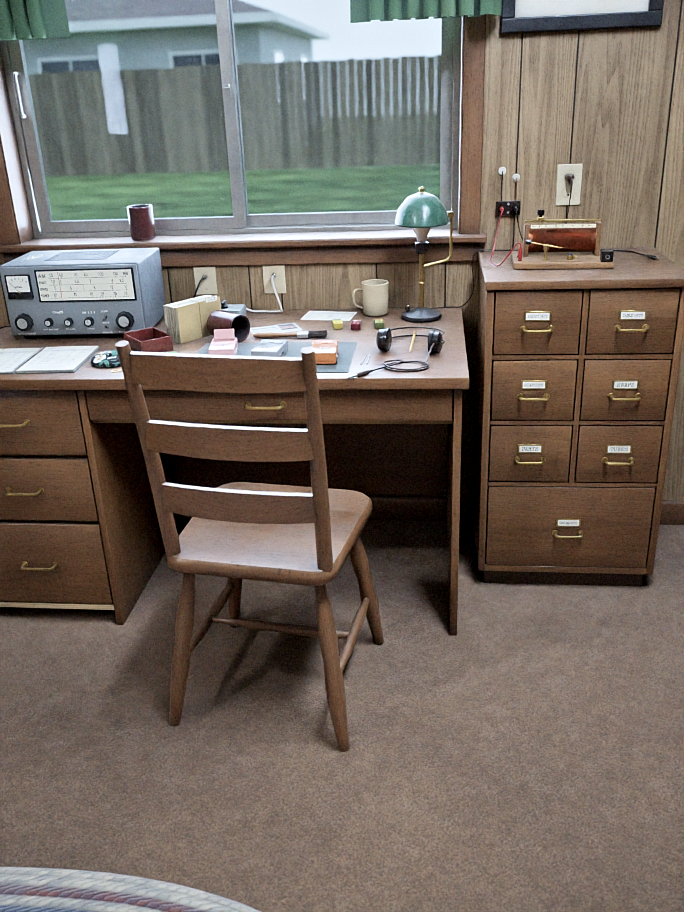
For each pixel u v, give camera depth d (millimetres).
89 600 2402
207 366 1568
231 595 2318
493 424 2316
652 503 2359
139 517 2550
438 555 2714
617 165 2413
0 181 2608
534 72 2339
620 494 2358
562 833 1704
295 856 1674
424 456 2787
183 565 1855
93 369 2168
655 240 2484
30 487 2271
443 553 2721
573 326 2183
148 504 2630
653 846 1665
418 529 2873
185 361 1578
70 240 2714
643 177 2418
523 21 2273
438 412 2061
